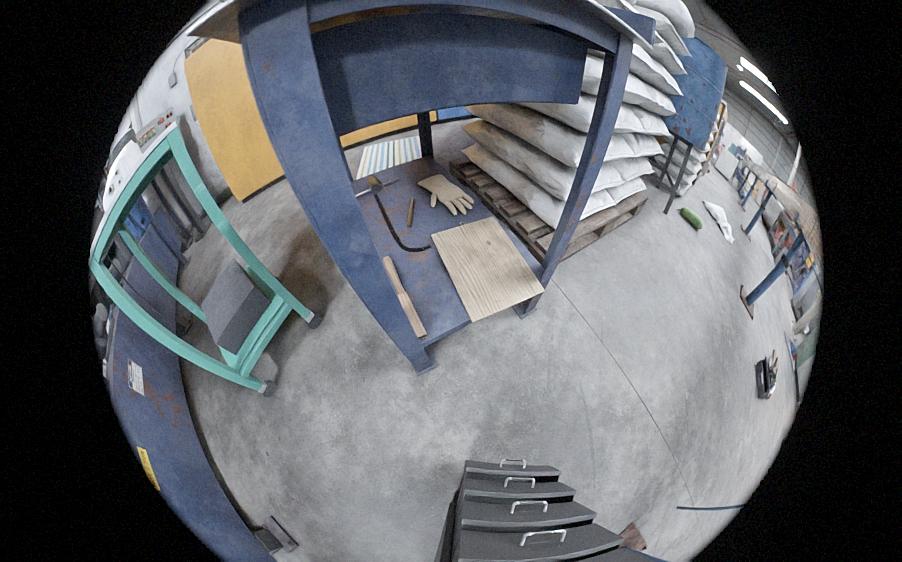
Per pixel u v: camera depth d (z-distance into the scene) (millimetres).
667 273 896
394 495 457
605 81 232
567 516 201
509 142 817
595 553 107
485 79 195
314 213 176
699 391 515
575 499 409
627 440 498
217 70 441
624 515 308
